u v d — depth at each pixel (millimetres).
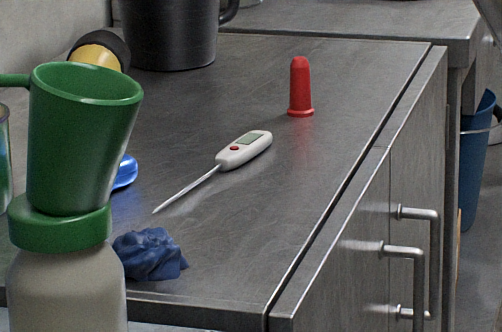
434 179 1535
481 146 2671
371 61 1492
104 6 1681
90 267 994
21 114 1346
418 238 1449
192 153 1223
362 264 1149
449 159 1655
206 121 1309
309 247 1037
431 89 1458
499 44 336
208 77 1451
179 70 1474
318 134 1264
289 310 925
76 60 1365
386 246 1219
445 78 1557
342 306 1082
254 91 1398
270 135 1232
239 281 965
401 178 1313
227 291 950
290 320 917
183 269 986
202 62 1483
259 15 1705
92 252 1020
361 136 1255
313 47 1554
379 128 1284
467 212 2719
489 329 2337
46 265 1000
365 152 1226
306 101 1311
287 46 1561
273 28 1644
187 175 1170
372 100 1358
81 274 983
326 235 1046
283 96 1379
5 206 1093
